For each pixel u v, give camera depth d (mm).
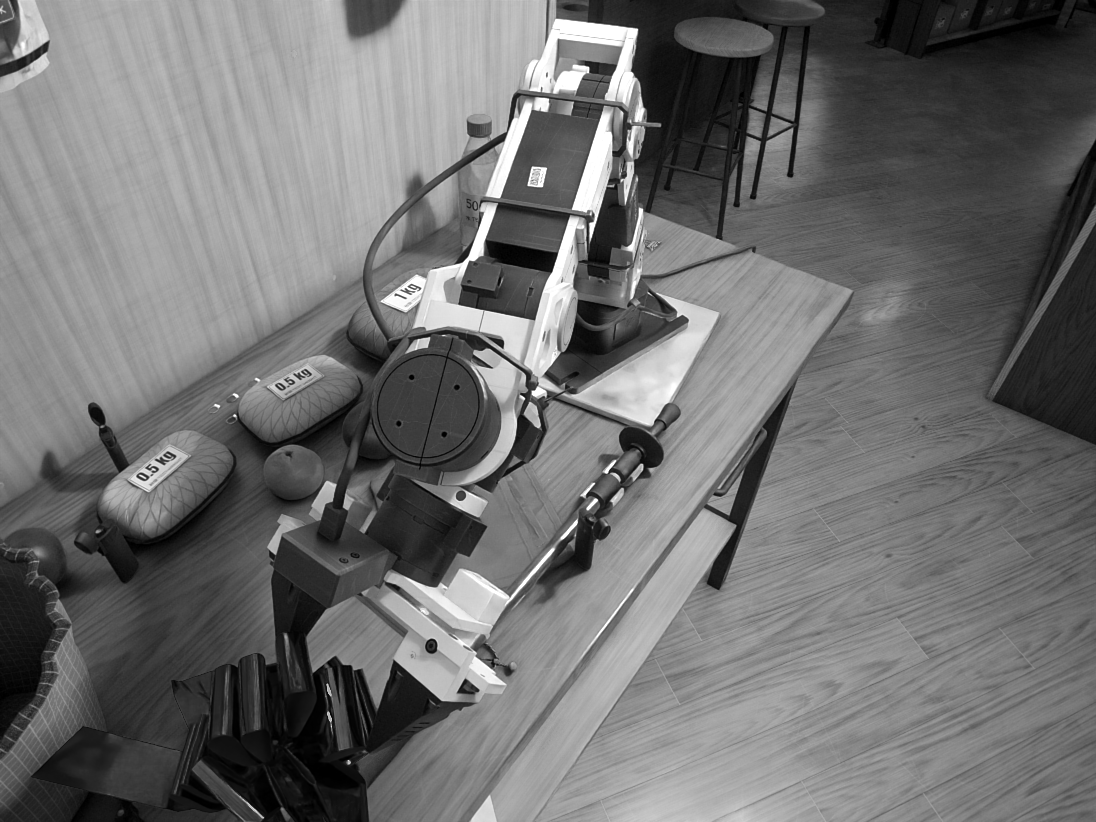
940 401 2019
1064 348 1833
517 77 1177
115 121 702
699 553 1385
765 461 1302
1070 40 4357
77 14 633
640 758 1329
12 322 703
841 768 1321
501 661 665
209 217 835
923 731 1371
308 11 821
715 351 979
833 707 1403
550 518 777
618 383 913
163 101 732
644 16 2395
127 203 748
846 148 3123
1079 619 1545
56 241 705
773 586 1592
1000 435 1932
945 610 1557
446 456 380
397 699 434
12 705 597
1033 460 1871
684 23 2305
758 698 1413
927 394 2038
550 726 1149
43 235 693
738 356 974
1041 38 4349
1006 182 2963
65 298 737
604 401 890
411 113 1023
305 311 1023
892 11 4001
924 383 2070
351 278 1069
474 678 418
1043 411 1953
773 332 1012
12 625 557
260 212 889
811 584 1597
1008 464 1860
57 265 716
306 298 1014
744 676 1445
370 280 499
